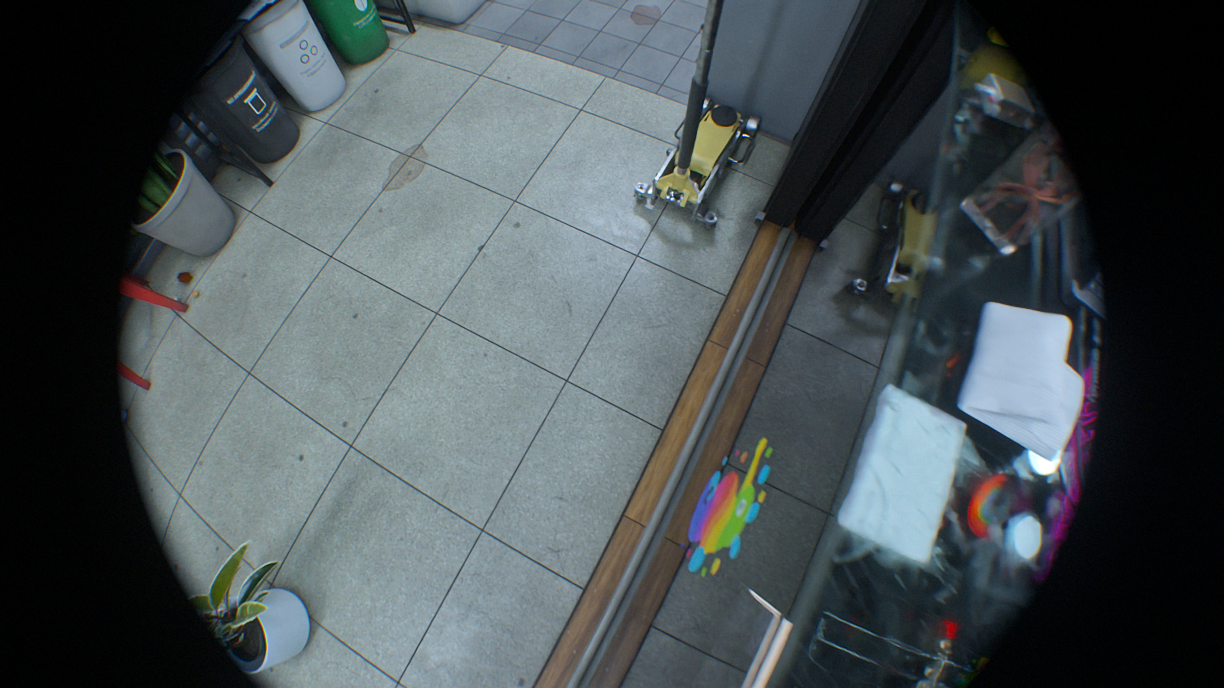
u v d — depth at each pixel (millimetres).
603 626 1120
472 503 1231
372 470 1261
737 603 422
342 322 1413
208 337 1404
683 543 781
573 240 1498
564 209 1538
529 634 1120
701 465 1007
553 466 1262
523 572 1172
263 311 1431
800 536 357
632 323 1399
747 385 932
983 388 295
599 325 1398
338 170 1618
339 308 1429
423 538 1200
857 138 978
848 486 298
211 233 1438
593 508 1224
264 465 1264
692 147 1178
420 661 1094
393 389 1339
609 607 1137
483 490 1242
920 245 360
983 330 316
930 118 500
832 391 448
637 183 1474
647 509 1221
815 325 633
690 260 1468
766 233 1498
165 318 1432
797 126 1553
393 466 1265
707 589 520
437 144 1644
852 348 449
